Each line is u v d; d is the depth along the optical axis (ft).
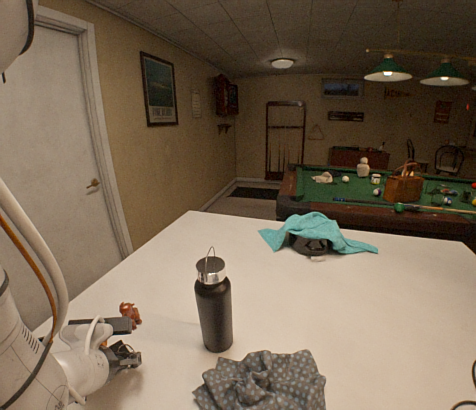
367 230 3.353
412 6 3.312
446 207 3.547
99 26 3.684
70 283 4.100
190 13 4.472
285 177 5.553
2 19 0.211
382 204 3.763
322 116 11.732
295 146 12.975
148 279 2.240
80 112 3.994
